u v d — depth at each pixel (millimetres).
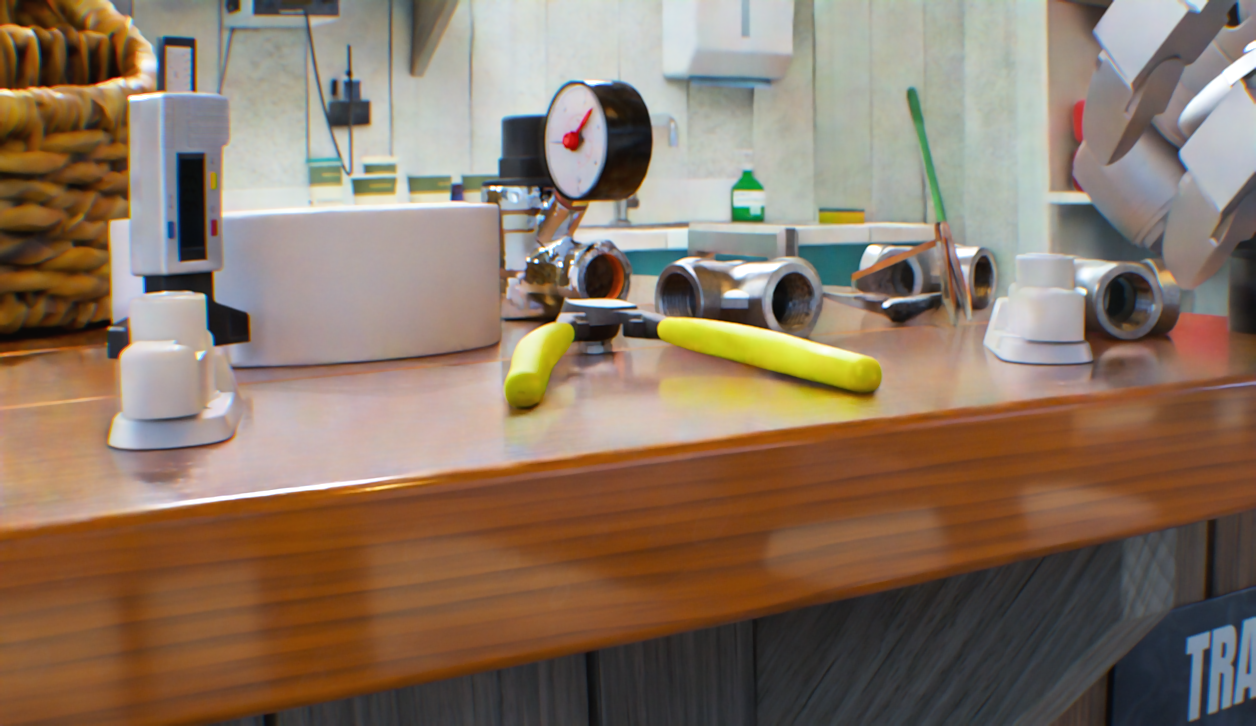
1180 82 775
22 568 285
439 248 589
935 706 626
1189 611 1034
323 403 456
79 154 732
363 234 566
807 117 3967
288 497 319
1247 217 503
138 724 303
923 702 631
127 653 300
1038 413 450
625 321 572
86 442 388
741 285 623
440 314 593
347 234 563
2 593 283
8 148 682
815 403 443
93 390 505
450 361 571
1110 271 622
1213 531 1050
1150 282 626
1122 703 1002
